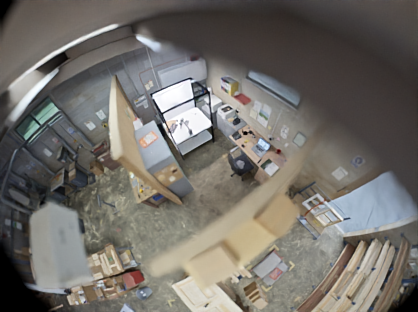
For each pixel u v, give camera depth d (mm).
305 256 1981
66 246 334
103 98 2603
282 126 2635
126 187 3161
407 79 56
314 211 2457
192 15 341
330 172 2002
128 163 1240
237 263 927
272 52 221
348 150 176
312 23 131
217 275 736
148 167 1706
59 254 238
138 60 2671
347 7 89
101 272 1107
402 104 73
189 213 2842
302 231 2401
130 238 2277
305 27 144
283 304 1261
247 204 841
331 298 820
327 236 2179
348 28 95
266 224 1008
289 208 1042
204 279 708
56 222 376
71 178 2491
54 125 1838
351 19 62
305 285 1484
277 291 1525
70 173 2573
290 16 150
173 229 2567
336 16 72
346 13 84
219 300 1138
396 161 96
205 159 3806
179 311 1218
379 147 121
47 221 311
